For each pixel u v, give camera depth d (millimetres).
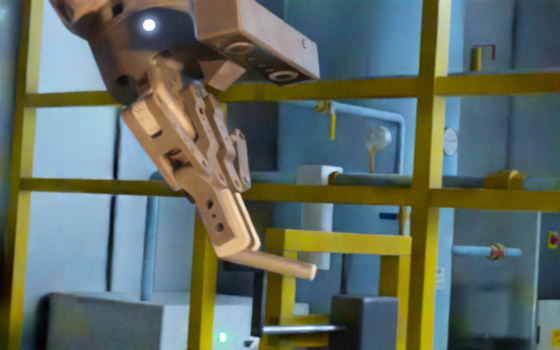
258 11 767
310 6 4514
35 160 4082
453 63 4559
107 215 4312
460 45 4621
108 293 4133
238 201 794
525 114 6183
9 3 3996
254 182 3585
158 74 785
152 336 3733
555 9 6117
